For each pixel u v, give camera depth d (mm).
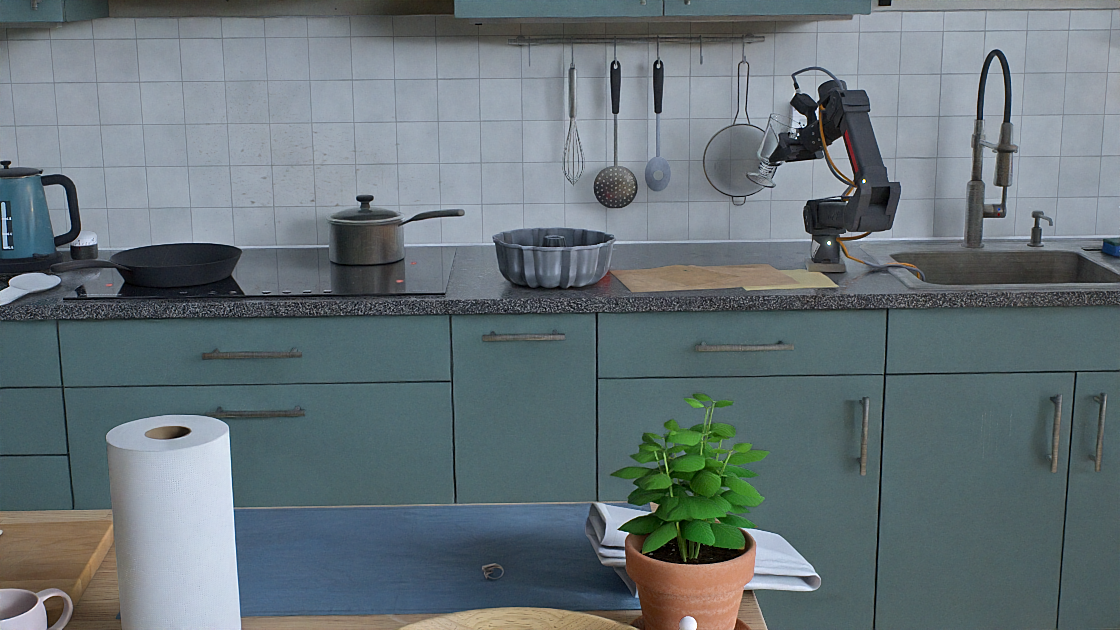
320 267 3299
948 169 3573
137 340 3016
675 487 1388
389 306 2992
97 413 3049
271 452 3078
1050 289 3041
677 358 3052
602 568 1637
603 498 3119
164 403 3048
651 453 1396
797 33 3490
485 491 3109
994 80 3527
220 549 1379
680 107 3523
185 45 3462
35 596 1435
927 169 3572
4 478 3077
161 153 3519
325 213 3561
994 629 3210
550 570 1633
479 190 3557
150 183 3534
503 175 3551
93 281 3169
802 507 3134
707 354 3052
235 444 3072
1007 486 3135
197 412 3054
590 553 1679
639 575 1378
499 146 3534
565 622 1329
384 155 3533
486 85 3500
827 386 3074
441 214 3300
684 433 1369
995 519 3151
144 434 1375
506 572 1630
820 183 3574
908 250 3461
